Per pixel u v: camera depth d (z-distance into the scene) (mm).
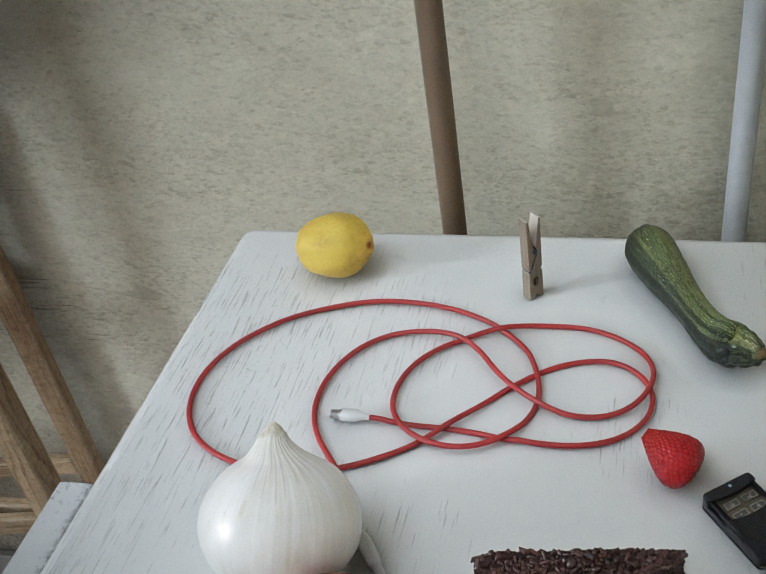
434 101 847
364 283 796
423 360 713
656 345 713
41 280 1177
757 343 651
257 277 812
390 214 1046
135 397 1288
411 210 1039
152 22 941
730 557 565
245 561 509
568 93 929
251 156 1023
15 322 1160
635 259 756
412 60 929
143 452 662
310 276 808
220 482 534
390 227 1057
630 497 604
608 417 654
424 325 749
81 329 1221
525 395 670
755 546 552
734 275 772
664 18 871
